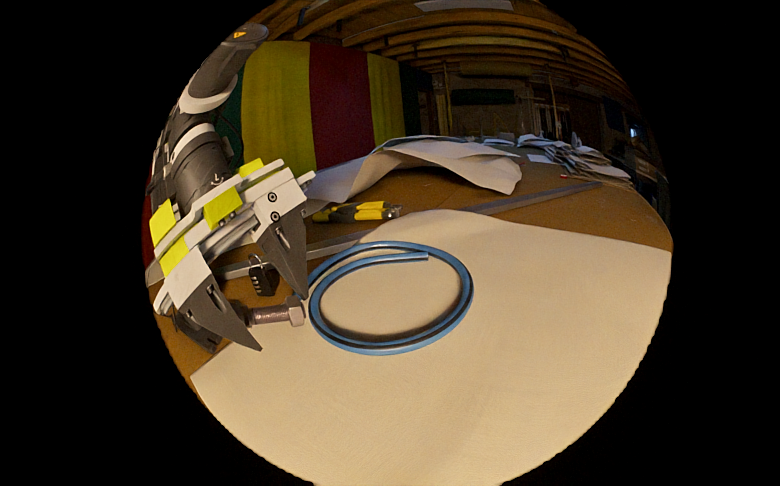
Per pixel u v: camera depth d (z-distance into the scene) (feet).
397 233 1.761
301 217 0.590
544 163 4.717
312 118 9.174
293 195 0.571
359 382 0.741
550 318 0.902
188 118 0.296
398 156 2.972
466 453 0.423
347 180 3.695
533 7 3.640
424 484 0.308
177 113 0.253
